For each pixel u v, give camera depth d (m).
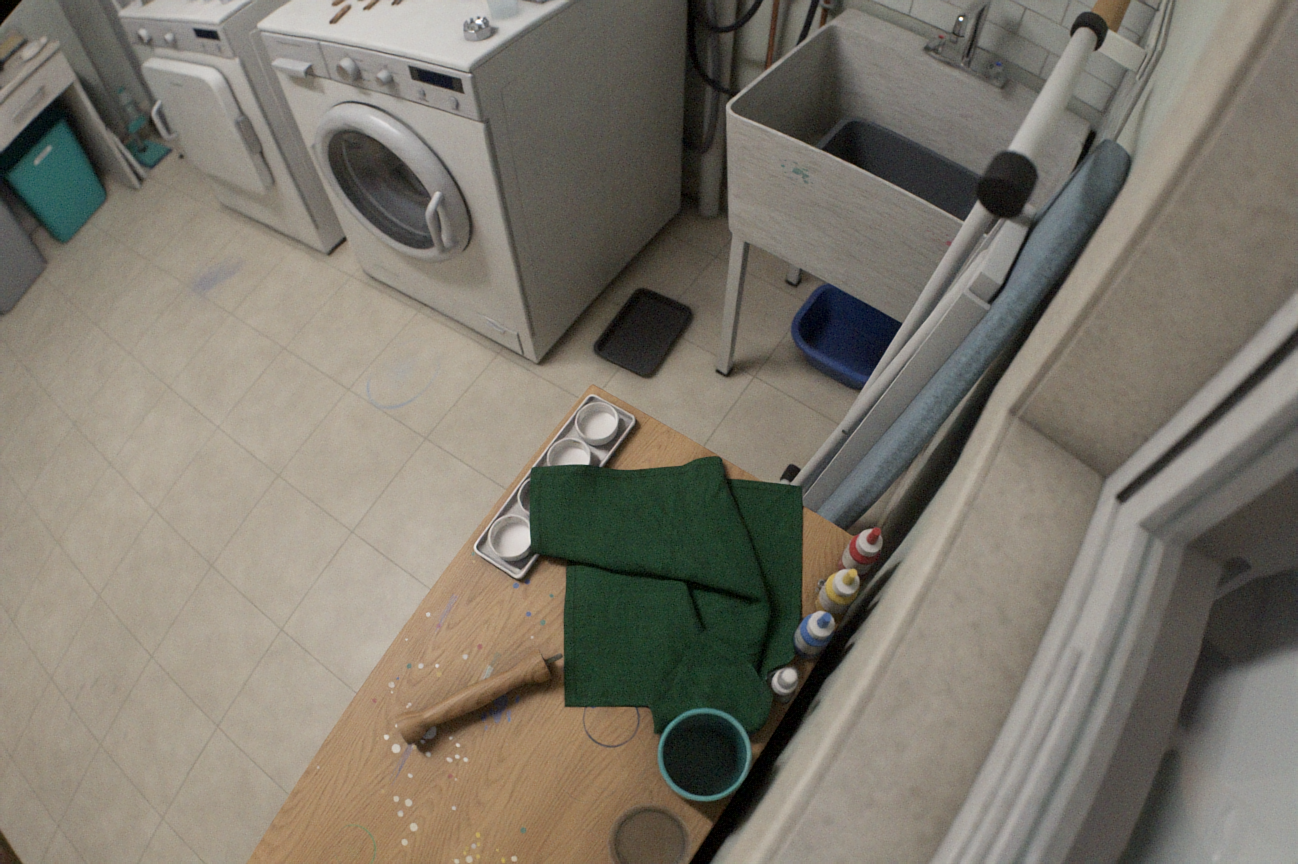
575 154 1.498
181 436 1.912
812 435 1.926
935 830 0.424
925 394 0.754
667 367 1.981
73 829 1.541
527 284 1.677
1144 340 0.379
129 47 1.901
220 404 1.945
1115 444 0.466
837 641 1.029
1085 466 0.503
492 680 0.784
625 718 0.803
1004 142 1.299
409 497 1.855
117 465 1.883
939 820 0.426
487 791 0.775
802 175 1.193
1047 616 0.467
